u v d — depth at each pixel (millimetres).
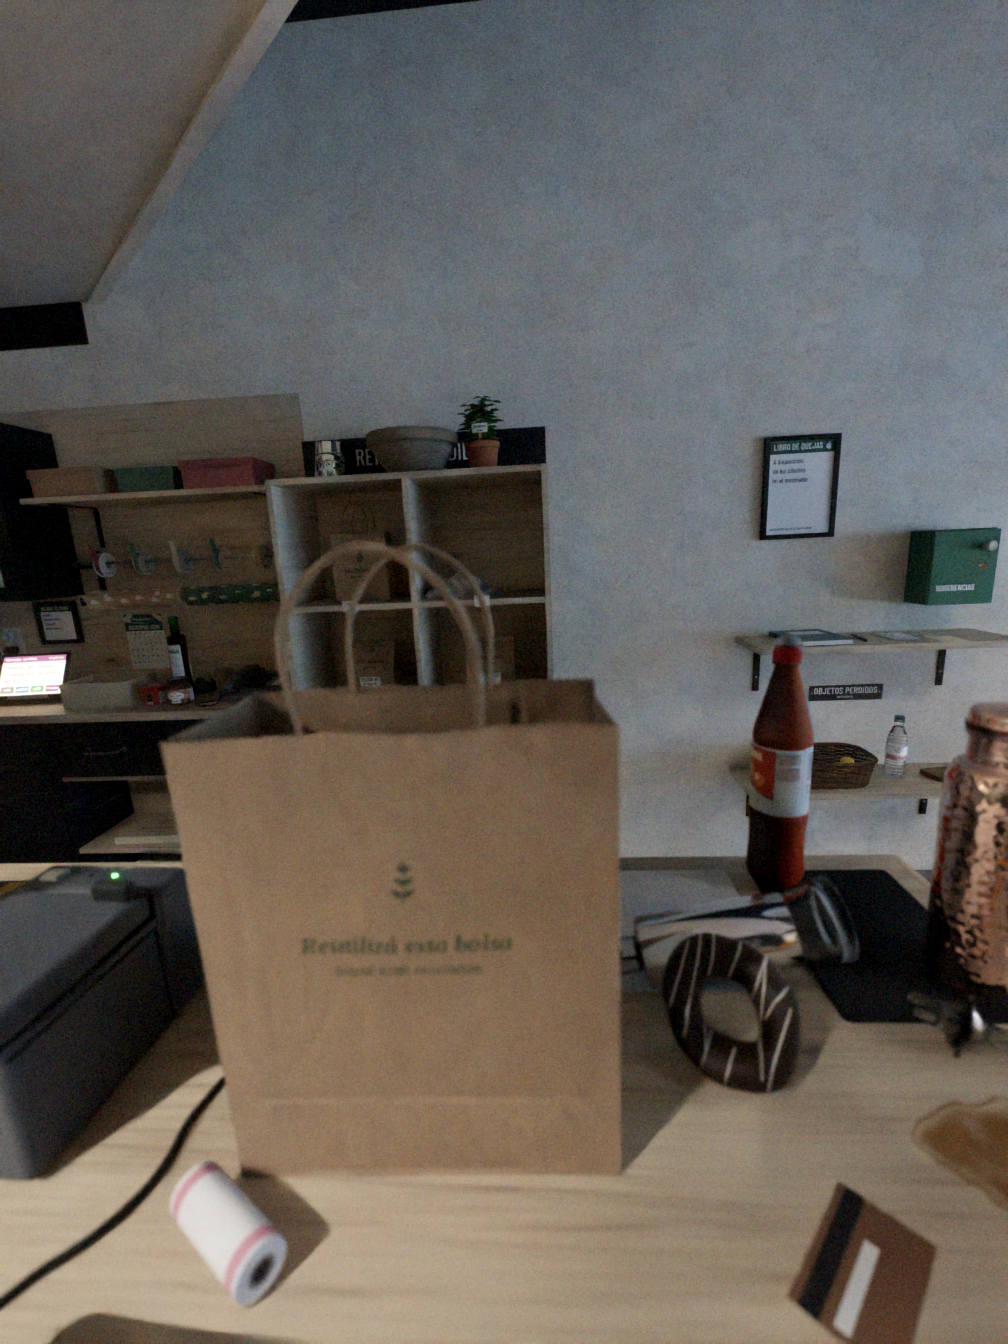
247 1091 384
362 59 1759
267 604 2146
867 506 1956
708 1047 451
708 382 1901
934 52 1671
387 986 359
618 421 1944
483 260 1861
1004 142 1708
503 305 1887
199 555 2120
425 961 354
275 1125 389
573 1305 325
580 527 2029
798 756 645
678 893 698
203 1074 483
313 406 1993
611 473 1982
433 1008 362
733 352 1876
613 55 1719
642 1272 338
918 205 1756
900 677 2078
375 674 1965
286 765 331
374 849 339
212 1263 335
